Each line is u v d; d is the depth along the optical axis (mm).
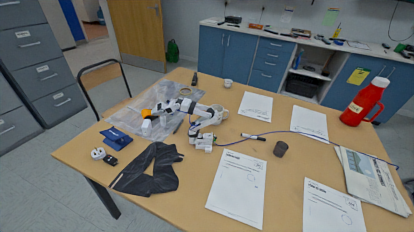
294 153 857
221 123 991
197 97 1180
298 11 2423
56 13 3153
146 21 2594
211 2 2815
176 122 966
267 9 2557
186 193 658
